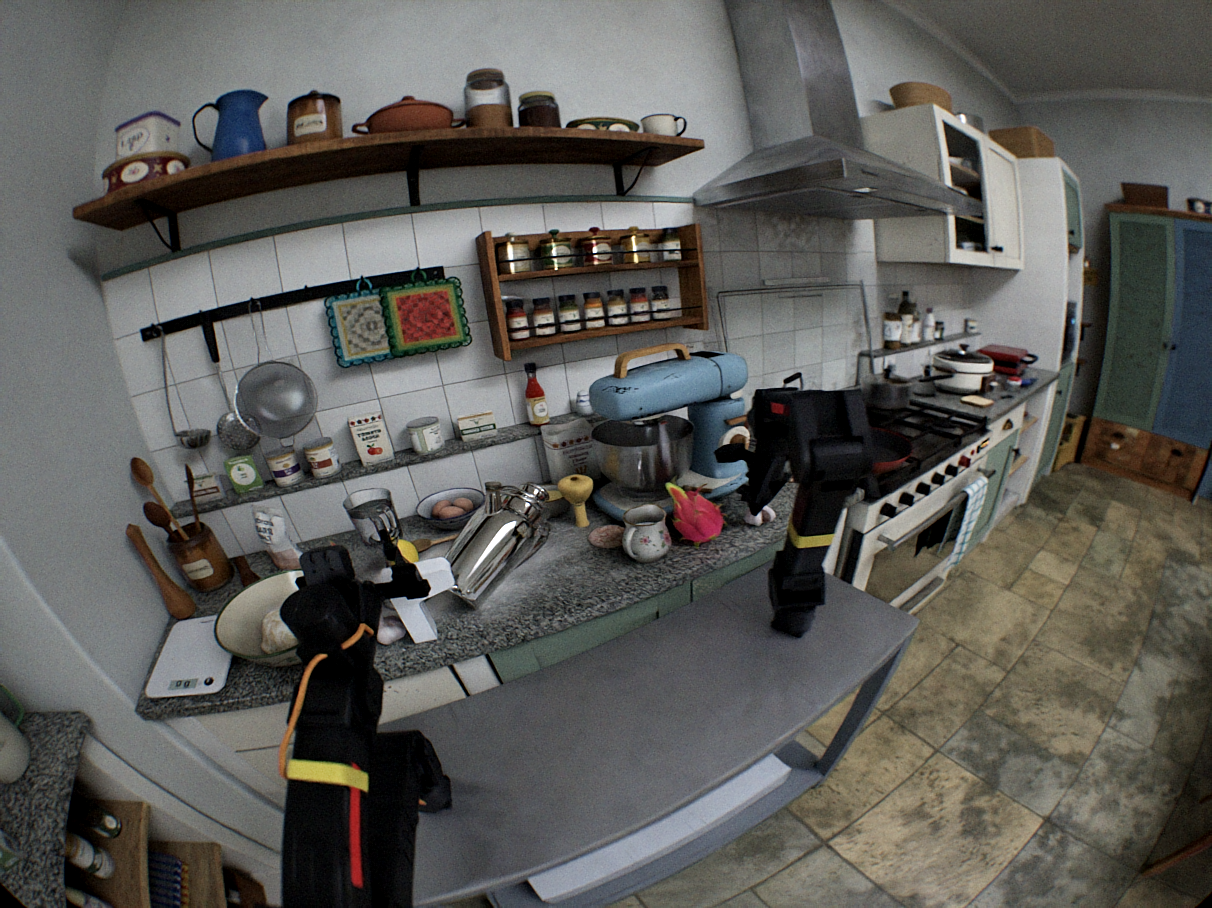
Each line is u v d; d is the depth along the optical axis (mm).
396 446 1018
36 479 358
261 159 554
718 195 1070
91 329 561
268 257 766
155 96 490
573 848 327
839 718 1109
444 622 652
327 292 843
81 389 519
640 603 757
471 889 266
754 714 500
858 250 1516
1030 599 1358
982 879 399
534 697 566
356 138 617
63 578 358
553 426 1087
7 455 299
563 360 1143
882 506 966
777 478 784
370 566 810
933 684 1134
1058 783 575
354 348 880
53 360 435
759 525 856
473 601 638
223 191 624
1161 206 1288
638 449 838
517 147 808
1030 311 1763
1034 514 1909
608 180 1050
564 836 344
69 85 275
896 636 585
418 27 707
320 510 907
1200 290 1214
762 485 756
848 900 495
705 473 1017
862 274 1560
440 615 669
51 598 313
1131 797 359
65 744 228
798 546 563
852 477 479
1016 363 1649
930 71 1489
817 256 1427
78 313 513
